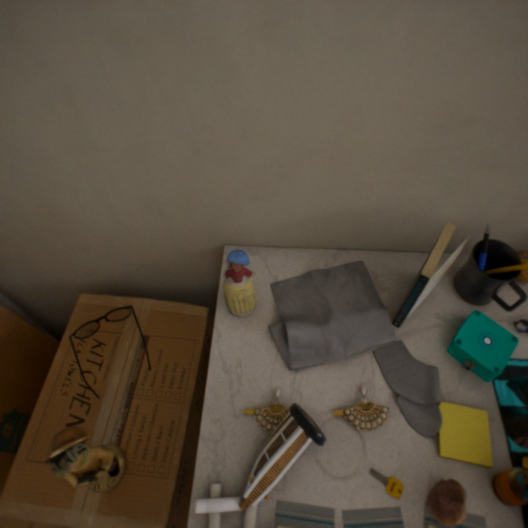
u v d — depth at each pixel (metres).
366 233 0.725
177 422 0.739
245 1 0.411
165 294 0.972
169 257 0.831
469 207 0.652
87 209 0.713
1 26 0.448
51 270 0.905
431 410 0.601
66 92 0.514
